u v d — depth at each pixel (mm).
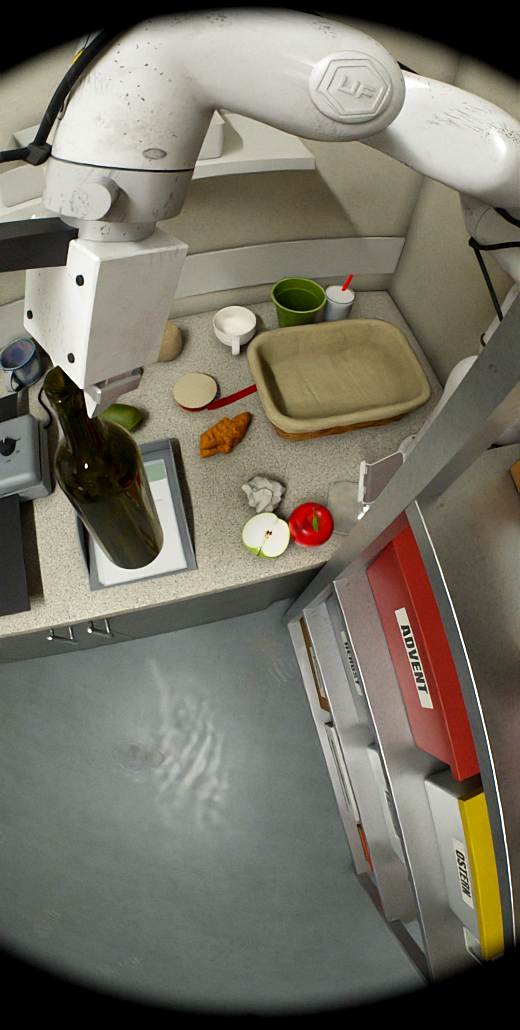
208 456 874
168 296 229
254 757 1487
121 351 237
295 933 1207
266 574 807
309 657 1483
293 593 1511
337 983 1085
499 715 341
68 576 793
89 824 1358
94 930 1164
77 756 1454
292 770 1472
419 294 926
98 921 1186
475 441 300
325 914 1243
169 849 1342
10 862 1251
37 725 1483
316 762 1484
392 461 696
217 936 1195
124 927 1185
